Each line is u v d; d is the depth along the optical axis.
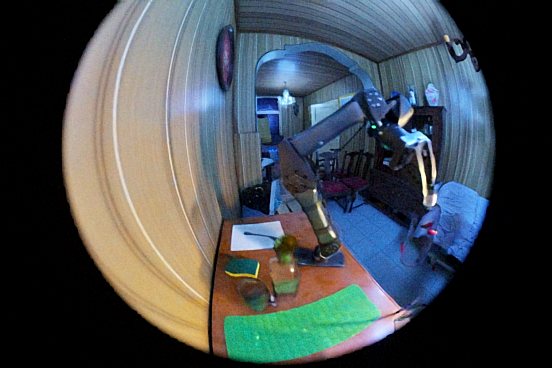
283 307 0.177
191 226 0.276
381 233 1.162
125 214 0.079
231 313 0.138
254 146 1.502
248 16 0.967
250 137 1.477
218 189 0.645
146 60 0.116
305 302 0.189
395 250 0.800
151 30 0.092
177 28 0.169
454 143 0.602
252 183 1.563
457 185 0.452
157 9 0.071
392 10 0.457
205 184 0.462
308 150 0.282
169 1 0.084
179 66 0.242
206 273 0.246
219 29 0.520
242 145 1.471
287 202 1.710
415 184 0.150
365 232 1.283
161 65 0.166
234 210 1.036
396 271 0.532
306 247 0.427
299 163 0.274
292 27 1.218
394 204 1.371
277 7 0.852
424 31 0.418
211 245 0.372
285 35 1.366
